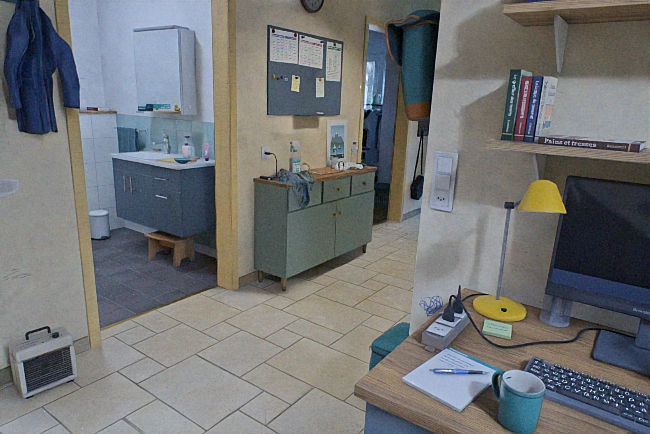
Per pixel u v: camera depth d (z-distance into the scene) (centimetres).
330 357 248.4
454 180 157.1
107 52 430.3
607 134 129.3
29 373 202.4
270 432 190.8
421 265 171.4
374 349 213.6
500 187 149.3
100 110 427.9
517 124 129.3
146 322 277.5
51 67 201.0
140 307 296.5
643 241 115.5
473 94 148.8
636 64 122.5
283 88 331.8
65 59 196.3
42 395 207.6
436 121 157.7
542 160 134.6
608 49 125.4
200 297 314.8
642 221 115.1
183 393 213.2
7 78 182.5
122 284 330.5
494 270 155.6
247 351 250.7
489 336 127.1
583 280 124.4
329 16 361.9
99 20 428.2
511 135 129.7
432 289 170.8
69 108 214.7
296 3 328.6
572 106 133.0
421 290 173.5
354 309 306.8
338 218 366.5
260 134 323.2
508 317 136.0
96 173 435.6
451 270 164.9
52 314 227.2
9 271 207.8
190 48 355.6
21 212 207.4
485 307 140.9
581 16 117.7
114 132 442.6
